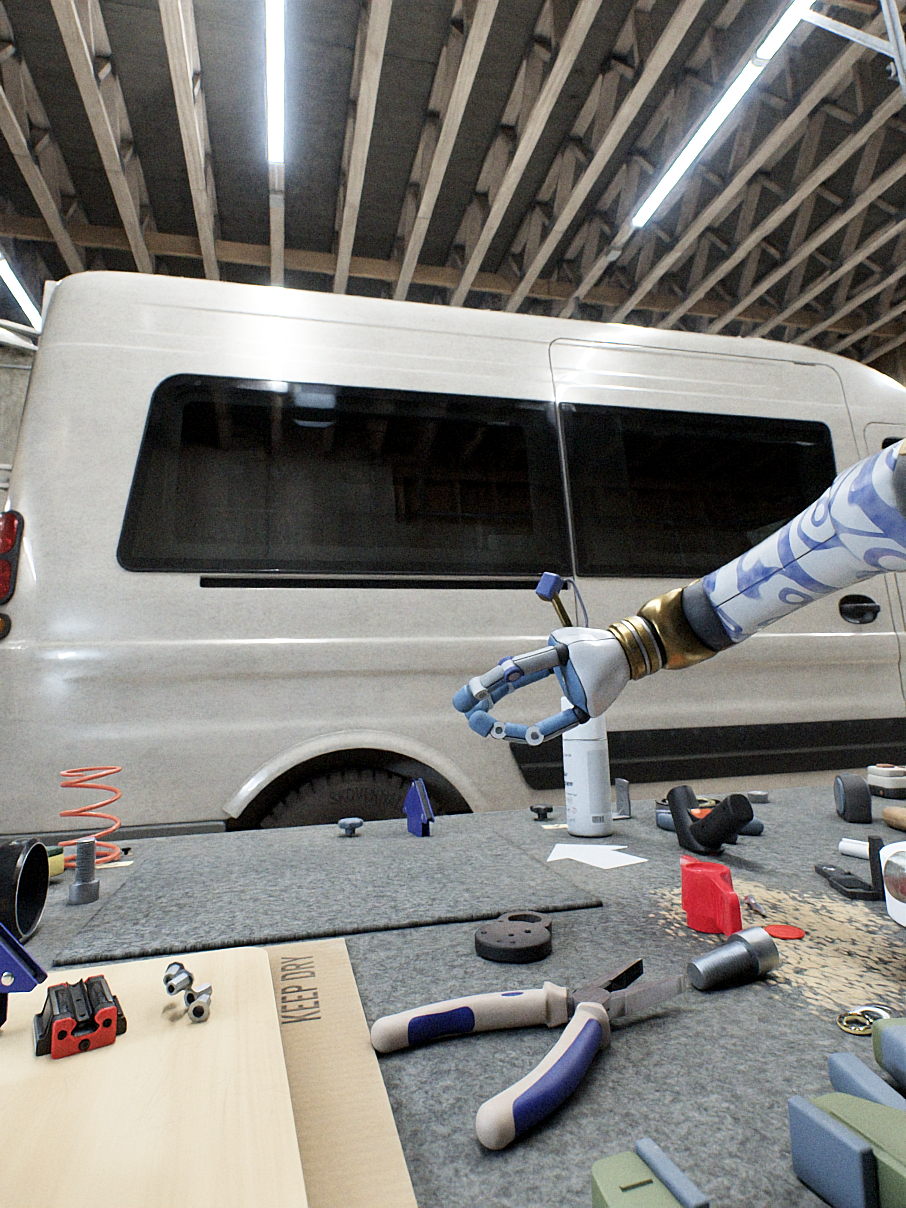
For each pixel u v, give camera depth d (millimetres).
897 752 2754
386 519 4366
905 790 1207
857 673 2791
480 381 2691
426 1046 410
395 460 4355
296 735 2227
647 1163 262
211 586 2282
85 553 2185
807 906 645
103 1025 391
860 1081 318
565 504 2626
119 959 566
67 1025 381
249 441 4192
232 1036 396
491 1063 389
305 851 922
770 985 478
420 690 2355
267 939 592
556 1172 299
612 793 2467
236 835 1073
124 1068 365
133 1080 353
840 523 444
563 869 807
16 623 2111
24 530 2178
